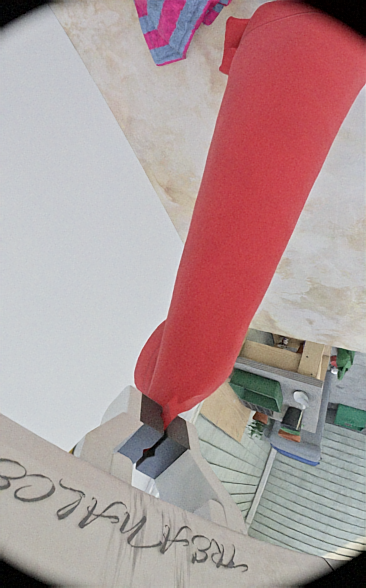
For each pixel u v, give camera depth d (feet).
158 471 0.292
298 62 0.499
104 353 1.872
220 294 0.377
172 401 0.319
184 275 0.421
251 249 0.396
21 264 1.328
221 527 0.181
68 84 1.347
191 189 1.876
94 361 1.809
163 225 2.185
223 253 0.394
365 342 2.447
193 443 0.300
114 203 1.750
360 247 1.633
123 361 2.038
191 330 0.366
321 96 0.474
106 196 1.690
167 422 0.295
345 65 0.505
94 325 1.765
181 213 2.126
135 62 1.285
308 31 0.535
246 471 9.631
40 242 1.392
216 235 0.411
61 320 1.563
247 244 0.397
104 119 1.578
